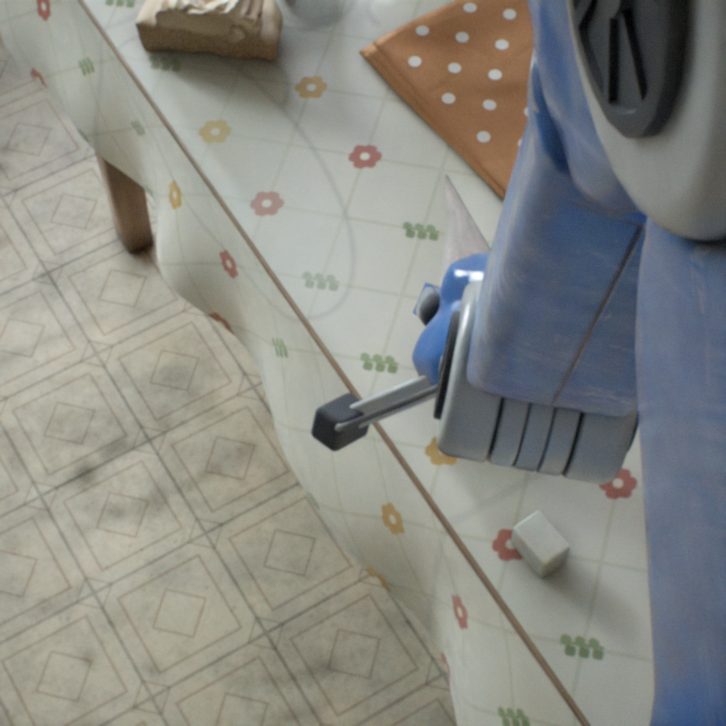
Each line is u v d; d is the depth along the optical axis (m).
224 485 1.918
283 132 1.308
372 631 1.817
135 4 1.386
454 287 0.730
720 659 0.290
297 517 1.895
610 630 1.074
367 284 1.226
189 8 1.311
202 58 1.352
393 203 1.268
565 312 0.450
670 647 0.324
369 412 0.736
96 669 1.795
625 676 1.056
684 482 0.294
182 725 1.760
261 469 1.929
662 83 0.236
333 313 1.212
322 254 1.242
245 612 1.830
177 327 2.040
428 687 1.781
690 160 0.237
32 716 1.766
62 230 2.124
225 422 1.965
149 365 2.010
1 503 1.908
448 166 1.288
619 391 0.503
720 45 0.217
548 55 0.355
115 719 1.764
